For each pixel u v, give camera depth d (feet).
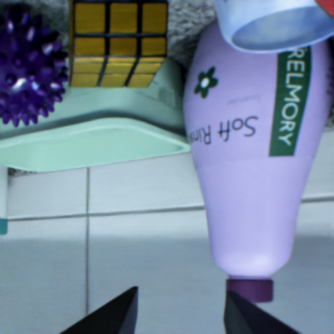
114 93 1.355
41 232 2.241
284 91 1.193
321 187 1.541
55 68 1.233
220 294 1.730
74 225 2.123
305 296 1.568
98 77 1.159
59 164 1.987
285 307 1.603
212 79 1.276
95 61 1.065
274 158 1.228
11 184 2.356
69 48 1.166
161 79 1.490
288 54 1.190
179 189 1.821
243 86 1.223
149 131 1.399
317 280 1.547
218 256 1.347
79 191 2.105
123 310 0.450
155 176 1.882
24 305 2.309
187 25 1.352
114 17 1.044
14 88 1.202
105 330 0.412
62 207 2.163
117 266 1.989
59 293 2.177
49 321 2.215
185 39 1.434
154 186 1.884
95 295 2.057
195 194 1.784
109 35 1.047
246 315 0.436
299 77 1.187
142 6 1.045
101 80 1.178
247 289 1.307
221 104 1.260
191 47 1.487
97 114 1.364
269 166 1.234
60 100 1.282
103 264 2.031
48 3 1.234
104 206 2.026
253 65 1.212
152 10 1.045
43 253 2.234
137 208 1.930
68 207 2.143
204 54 1.317
